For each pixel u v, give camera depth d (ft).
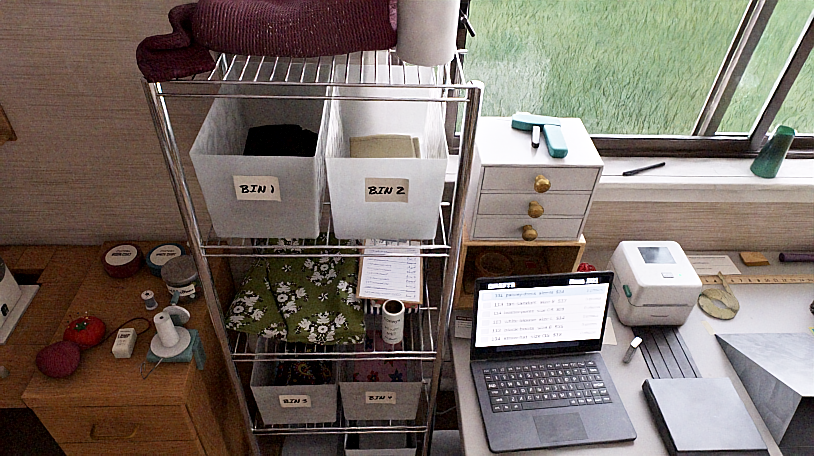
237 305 4.323
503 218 4.070
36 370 3.944
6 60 3.893
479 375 4.180
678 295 4.414
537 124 4.021
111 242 4.943
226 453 5.134
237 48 2.732
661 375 4.287
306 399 4.496
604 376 4.223
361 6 2.702
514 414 3.950
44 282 4.641
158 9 3.711
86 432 4.121
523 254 5.185
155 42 2.677
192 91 4.112
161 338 3.969
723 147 5.051
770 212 5.182
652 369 4.324
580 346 4.335
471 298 4.756
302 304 4.325
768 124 4.907
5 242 4.996
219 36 2.691
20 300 4.489
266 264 4.648
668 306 4.485
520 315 4.149
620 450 3.826
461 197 3.145
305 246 3.355
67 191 4.657
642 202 5.028
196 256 3.354
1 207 4.736
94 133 4.306
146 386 3.888
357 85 2.668
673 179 4.795
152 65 2.638
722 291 4.934
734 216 5.194
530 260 5.078
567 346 4.318
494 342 4.218
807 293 5.036
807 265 5.316
